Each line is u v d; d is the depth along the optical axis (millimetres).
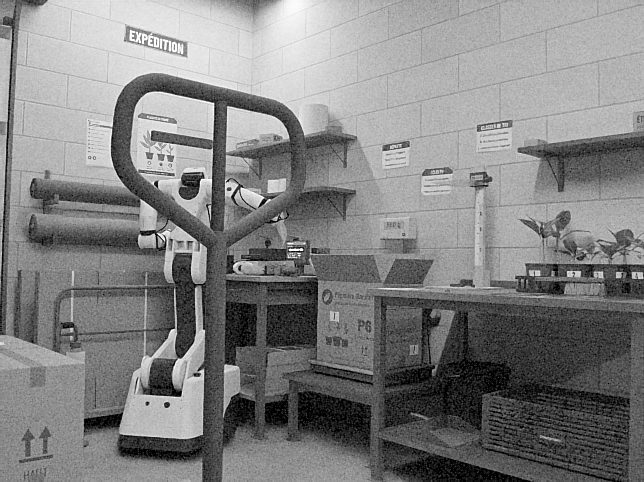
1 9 3569
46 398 2117
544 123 2960
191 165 4416
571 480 2116
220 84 4588
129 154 884
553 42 2938
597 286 2335
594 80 2783
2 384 2025
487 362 3020
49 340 3280
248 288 3491
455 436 2648
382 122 3744
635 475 1913
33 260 3681
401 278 3134
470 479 2763
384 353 2755
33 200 3686
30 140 3677
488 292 2536
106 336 3492
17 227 3622
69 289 3305
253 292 3455
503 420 2424
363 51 3885
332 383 3103
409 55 3605
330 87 4100
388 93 3716
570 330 2826
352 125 3934
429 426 2724
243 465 2909
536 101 2995
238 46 4701
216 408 971
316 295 3712
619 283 2314
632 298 2188
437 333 3383
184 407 2970
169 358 3322
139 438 2949
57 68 3788
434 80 3463
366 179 3825
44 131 3733
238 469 2850
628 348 2629
